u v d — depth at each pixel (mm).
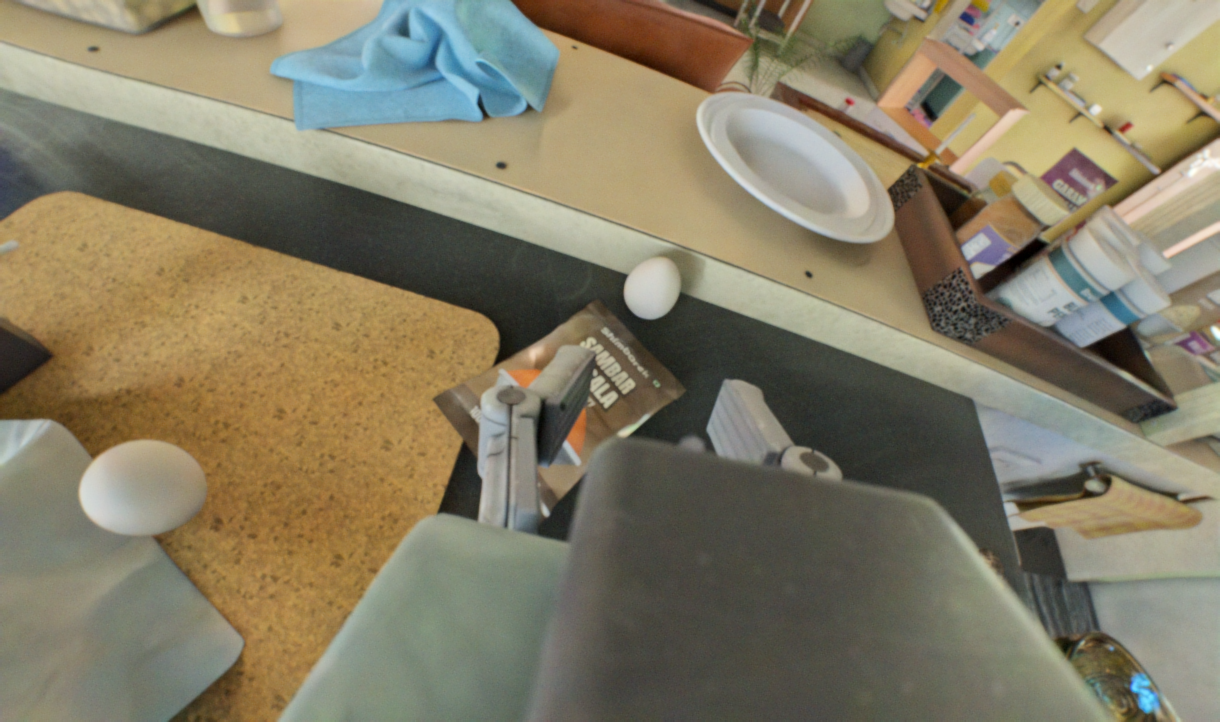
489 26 336
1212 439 422
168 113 268
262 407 210
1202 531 1035
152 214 249
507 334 283
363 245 285
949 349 346
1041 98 2270
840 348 375
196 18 294
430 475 220
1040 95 2258
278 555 181
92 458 172
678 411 291
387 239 294
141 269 224
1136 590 1232
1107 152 2398
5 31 231
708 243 316
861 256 377
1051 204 286
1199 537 1038
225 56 278
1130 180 2496
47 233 215
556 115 349
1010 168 2709
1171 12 1643
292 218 280
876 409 350
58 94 260
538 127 332
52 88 256
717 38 610
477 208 310
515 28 349
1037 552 1394
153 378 199
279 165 300
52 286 202
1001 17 3300
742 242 330
